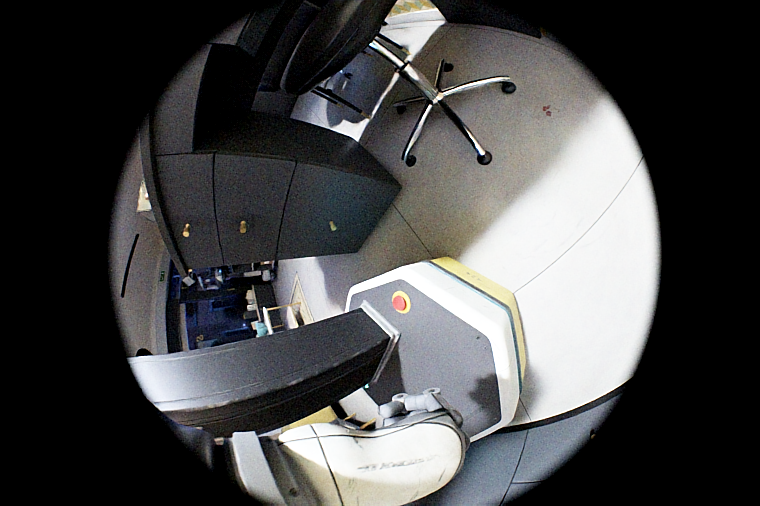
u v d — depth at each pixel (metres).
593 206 0.214
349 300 0.499
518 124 0.316
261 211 0.355
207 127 0.211
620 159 0.119
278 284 2.677
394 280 0.363
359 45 0.121
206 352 0.165
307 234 0.515
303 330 0.304
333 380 0.273
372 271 0.811
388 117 0.654
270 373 0.197
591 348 0.205
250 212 0.336
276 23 0.143
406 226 0.649
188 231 0.230
